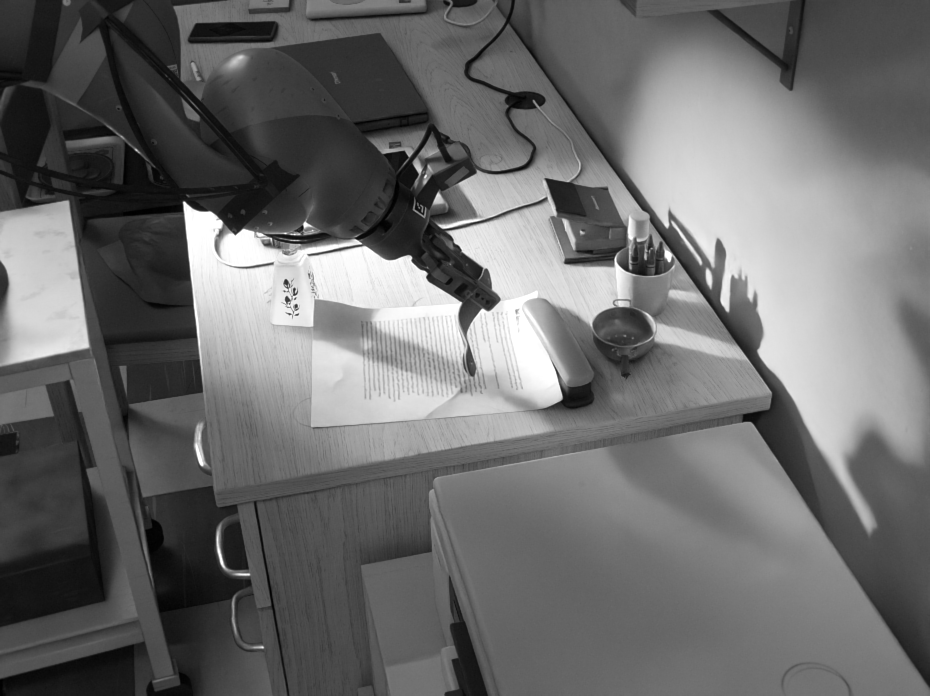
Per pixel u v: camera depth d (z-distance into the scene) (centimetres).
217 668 200.0
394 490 132.1
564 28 197.1
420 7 227.5
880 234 111.2
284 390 137.8
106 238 223.8
